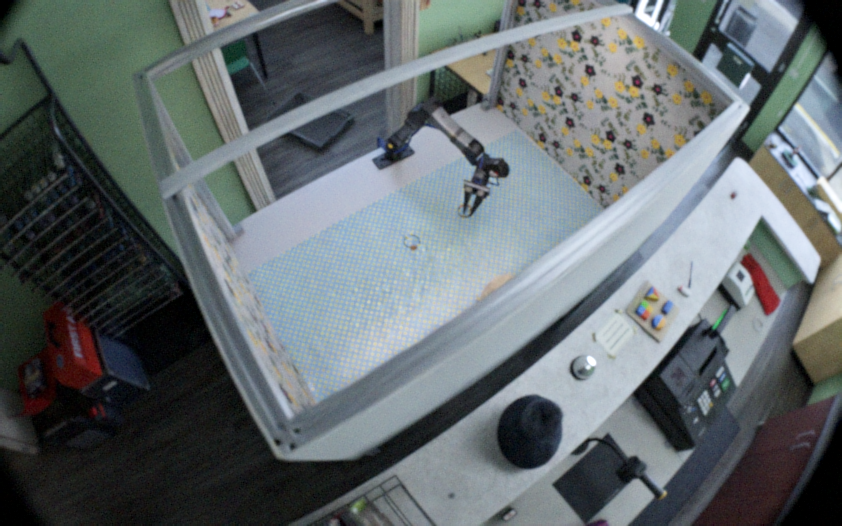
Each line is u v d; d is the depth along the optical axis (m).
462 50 0.871
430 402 0.968
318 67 3.634
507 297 0.614
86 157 1.430
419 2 1.928
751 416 2.053
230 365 0.546
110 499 1.776
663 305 1.321
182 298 2.500
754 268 1.606
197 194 1.320
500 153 1.917
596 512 1.161
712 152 0.906
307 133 3.191
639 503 1.161
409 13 1.970
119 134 1.485
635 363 1.237
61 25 0.929
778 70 2.455
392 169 1.860
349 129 3.219
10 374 1.799
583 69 1.442
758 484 1.414
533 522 1.164
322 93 3.441
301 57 3.726
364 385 0.540
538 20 1.482
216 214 1.515
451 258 1.647
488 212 1.754
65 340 1.557
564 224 1.732
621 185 1.600
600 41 1.287
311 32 3.961
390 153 1.831
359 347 1.470
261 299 1.551
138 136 1.568
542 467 1.085
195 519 1.810
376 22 4.042
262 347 0.944
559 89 1.622
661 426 1.291
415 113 1.507
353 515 0.804
